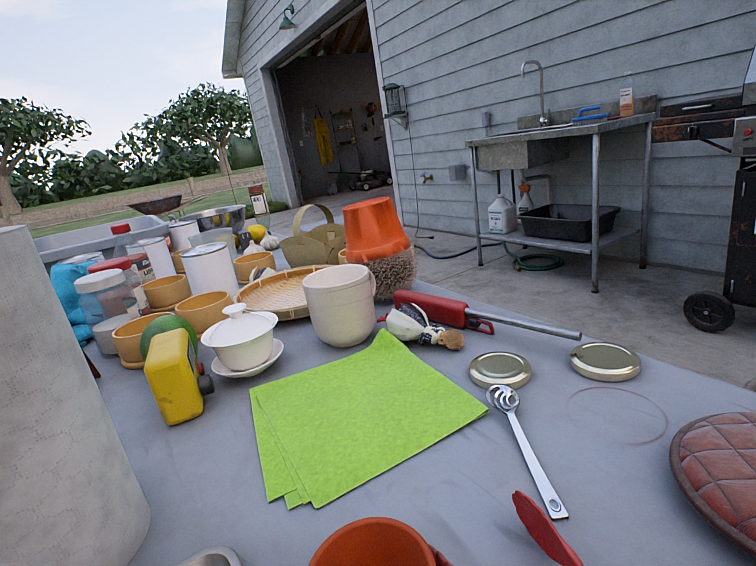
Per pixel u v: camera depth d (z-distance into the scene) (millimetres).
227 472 350
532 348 456
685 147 2156
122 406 481
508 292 2460
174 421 422
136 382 533
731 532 220
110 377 559
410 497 296
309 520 291
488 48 3011
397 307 598
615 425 329
